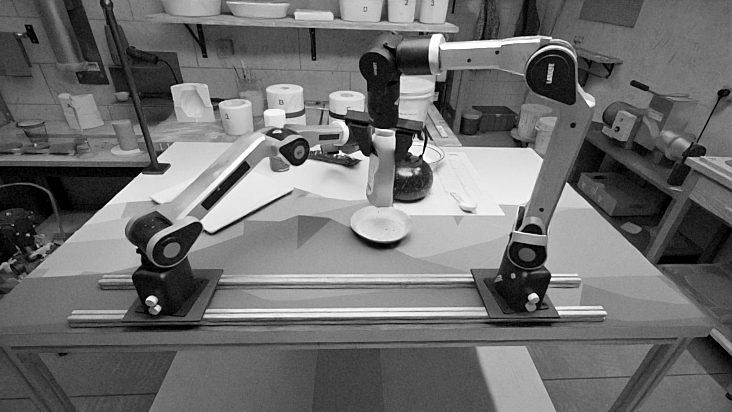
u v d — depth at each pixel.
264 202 0.955
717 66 2.089
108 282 0.690
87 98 1.721
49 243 1.556
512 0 3.839
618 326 0.671
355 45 1.804
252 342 0.647
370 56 0.560
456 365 1.320
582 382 1.531
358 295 0.712
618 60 2.797
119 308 0.662
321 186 1.078
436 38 0.533
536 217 0.585
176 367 1.272
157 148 1.398
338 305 0.688
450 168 1.215
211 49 1.773
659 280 0.782
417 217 0.956
